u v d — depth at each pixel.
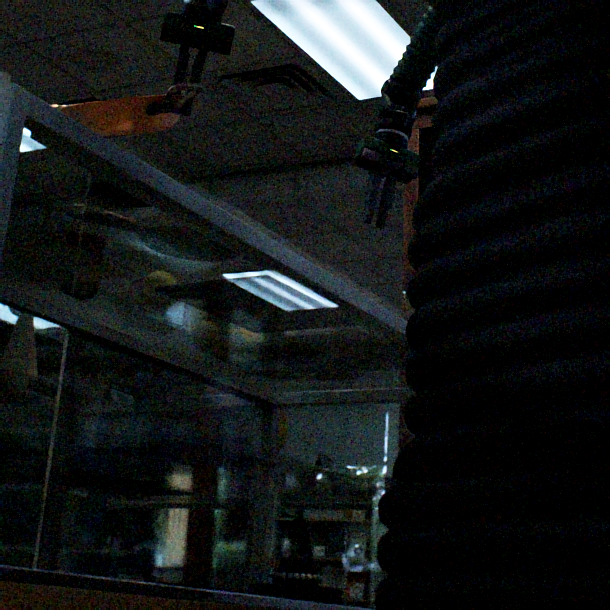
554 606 1.208
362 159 2.189
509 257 1.378
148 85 6.318
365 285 9.585
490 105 1.468
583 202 1.321
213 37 1.896
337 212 7.358
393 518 1.462
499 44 1.470
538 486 1.270
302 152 7.063
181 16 1.890
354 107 6.430
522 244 1.365
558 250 1.322
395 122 2.169
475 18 1.525
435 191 1.519
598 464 1.225
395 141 2.208
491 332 1.370
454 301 1.436
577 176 1.334
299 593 1.719
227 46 1.899
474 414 1.361
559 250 1.321
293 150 7.032
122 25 5.702
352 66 5.989
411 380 1.485
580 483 1.227
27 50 6.015
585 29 1.386
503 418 1.328
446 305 1.445
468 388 1.372
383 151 2.200
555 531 1.236
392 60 5.903
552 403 1.271
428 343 1.483
